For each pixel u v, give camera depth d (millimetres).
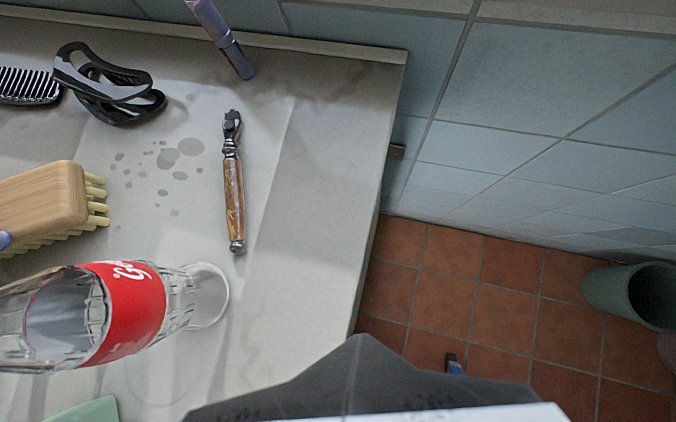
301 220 239
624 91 244
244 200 249
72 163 235
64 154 280
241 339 228
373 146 243
